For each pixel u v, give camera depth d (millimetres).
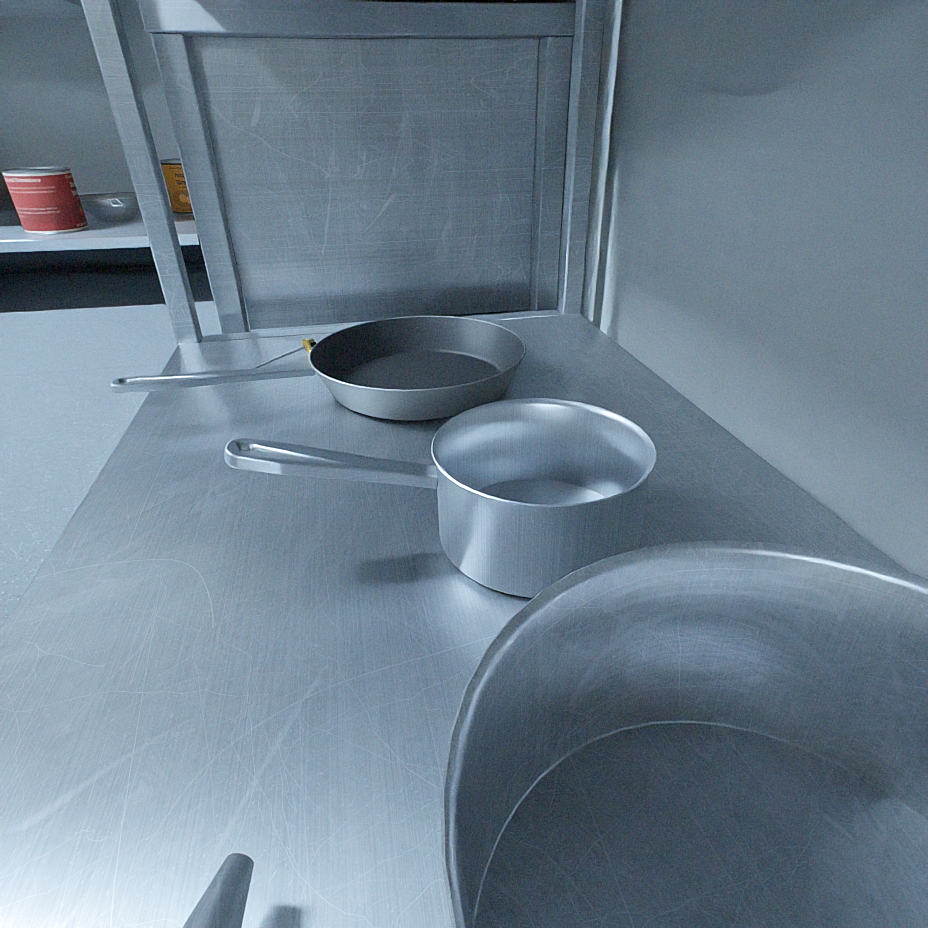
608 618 287
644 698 326
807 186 554
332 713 354
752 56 607
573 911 262
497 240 1075
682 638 307
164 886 279
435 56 927
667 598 292
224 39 869
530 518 394
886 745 296
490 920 259
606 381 768
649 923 258
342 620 417
